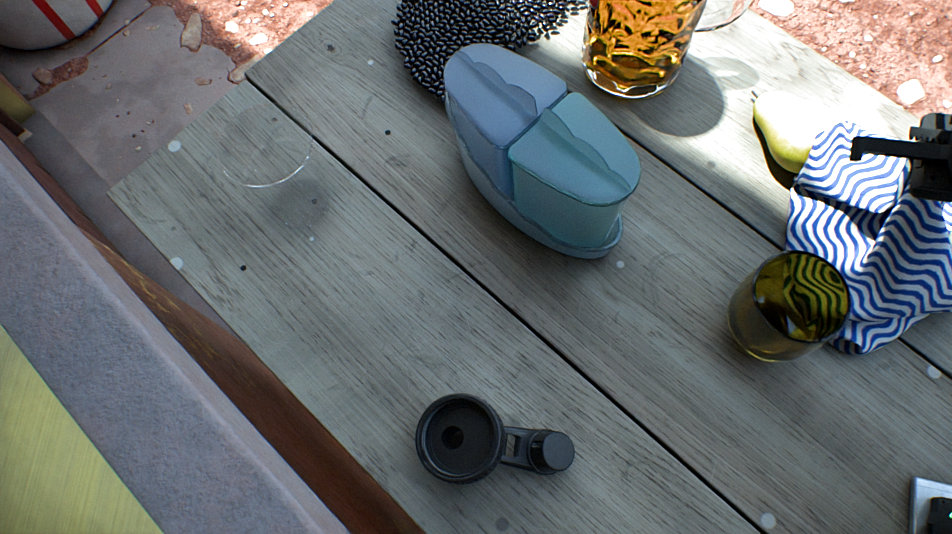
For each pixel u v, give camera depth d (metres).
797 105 0.608
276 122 0.690
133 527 0.284
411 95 0.694
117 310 0.322
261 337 0.606
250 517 0.285
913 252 0.539
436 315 0.607
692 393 0.572
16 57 1.644
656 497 0.544
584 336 0.594
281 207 0.653
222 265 0.633
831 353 0.580
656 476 0.550
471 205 0.646
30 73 1.624
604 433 0.564
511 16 0.706
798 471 0.546
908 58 1.544
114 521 0.285
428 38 0.699
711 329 0.592
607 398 0.589
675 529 0.534
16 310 0.324
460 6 0.715
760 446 0.554
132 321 0.321
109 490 0.290
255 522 0.284
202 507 0.287
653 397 0.572
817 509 0.534
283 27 1.647
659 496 0.544
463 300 0.612
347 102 0.694
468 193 0.650
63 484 0.291
